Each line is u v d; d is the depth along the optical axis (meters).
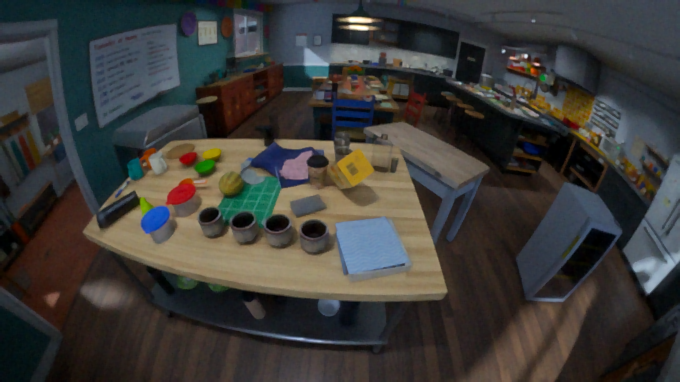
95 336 0.623
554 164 3.462
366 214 0.780
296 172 0.933
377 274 0.582
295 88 6.109
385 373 1.001
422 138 1.693
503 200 2.409
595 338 0.830
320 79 5.915
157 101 1.996
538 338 1.048
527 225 2.056
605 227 0.792
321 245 0.603
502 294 1.402
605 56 1.448
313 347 1.107
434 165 1.345
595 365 0.619
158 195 0.764
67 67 0.481
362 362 1.053
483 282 1.502
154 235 0.596
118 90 1.289
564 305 1.217
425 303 1.376
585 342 0.853
